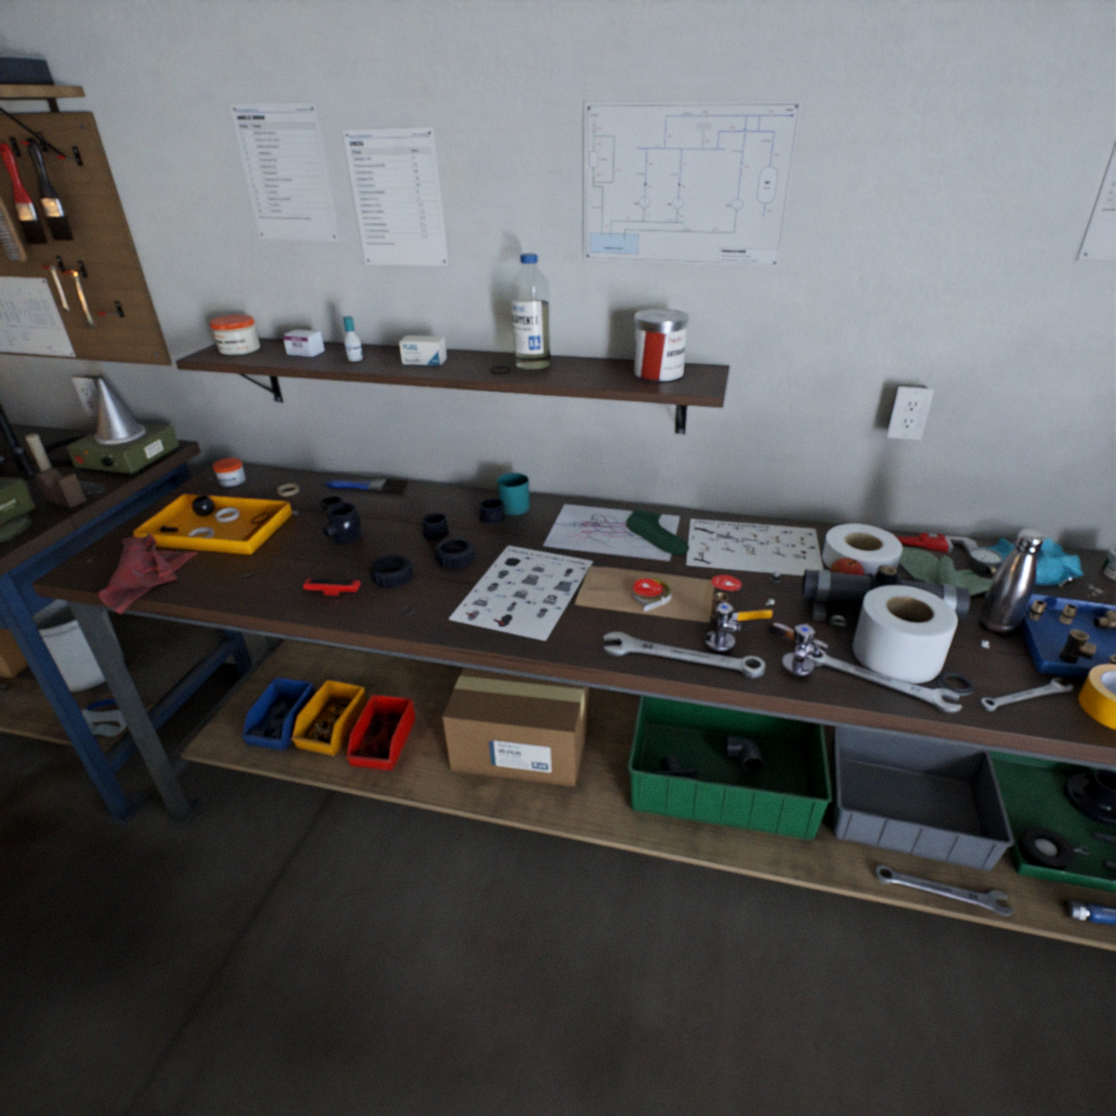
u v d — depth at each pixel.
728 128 1.386
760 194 1.432
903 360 1.532
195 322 1.908
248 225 1.729
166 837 2.013
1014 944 1.721
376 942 1.751
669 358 1.504
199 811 2.086
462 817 2.053
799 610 1.453
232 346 1.737
